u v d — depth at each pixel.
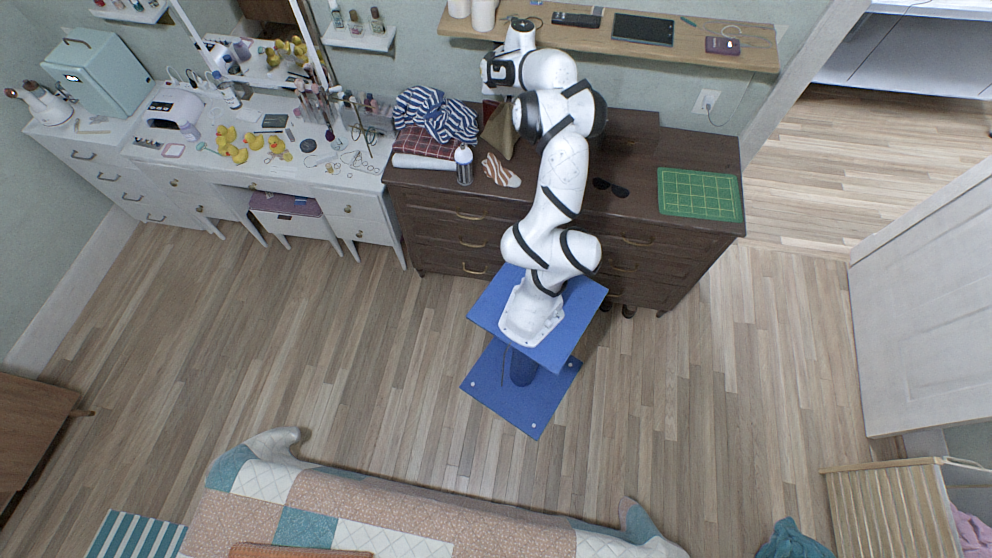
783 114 1.684
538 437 2.106
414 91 1.664
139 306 2.460
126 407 2.216
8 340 2.155
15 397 1.815
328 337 2.360
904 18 3.057
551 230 1.088
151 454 2.116
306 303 2.450
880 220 2.620
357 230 2.157
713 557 1.889
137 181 2.229
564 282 1.325
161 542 1.950
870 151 2.851
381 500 1.481
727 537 1.920
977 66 2.833
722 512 1.963
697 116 1.787
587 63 1.678
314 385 2.248
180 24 1.881
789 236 2.582
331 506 1.467
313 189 1.915
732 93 1.668
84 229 2.411
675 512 1.966
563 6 1.484
